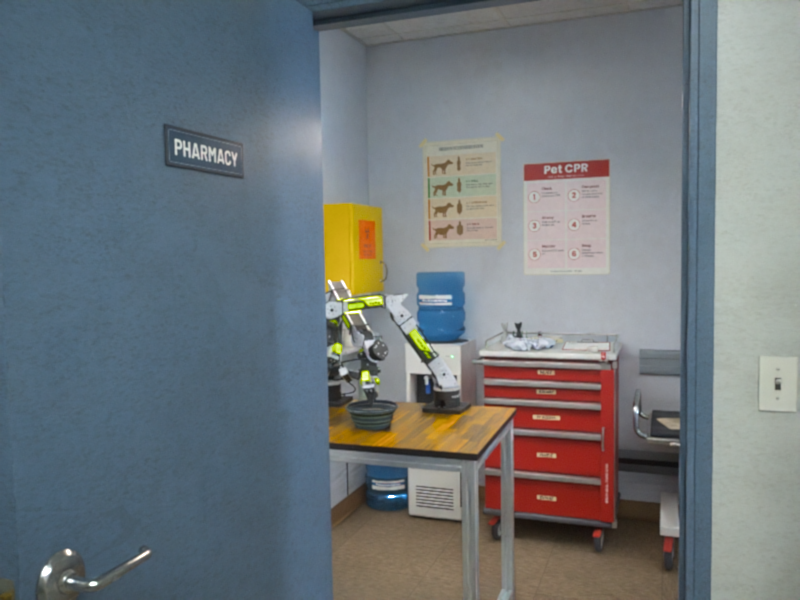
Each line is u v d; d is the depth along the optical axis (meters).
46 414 0.990
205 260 1.331
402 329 2.490
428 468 2.060
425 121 4.086
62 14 1.012
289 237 1.628
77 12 1.038
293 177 1.643
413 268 4.172
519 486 3.514
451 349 3.758
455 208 4.058
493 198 3.978
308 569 1.725
